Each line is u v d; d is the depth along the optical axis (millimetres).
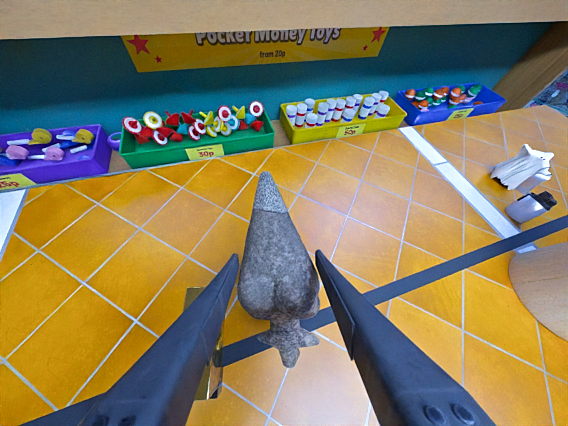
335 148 436
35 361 219
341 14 316
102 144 460
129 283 267
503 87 735
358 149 438
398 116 563
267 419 206
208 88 480
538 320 272
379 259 306
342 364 234
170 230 311
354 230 330
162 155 453
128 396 60
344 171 400
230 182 368
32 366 217
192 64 431
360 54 515
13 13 227
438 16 359
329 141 447
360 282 286
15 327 234
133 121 461
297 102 569
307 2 292
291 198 357
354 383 226
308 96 573
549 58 624
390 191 380
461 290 288
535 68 655
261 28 302
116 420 55
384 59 546
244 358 232
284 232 150
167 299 260
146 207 330
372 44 503
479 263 312
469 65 643
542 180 316
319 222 334
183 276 276
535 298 270
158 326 243
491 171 426
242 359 231
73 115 447
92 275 270
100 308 250
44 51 354
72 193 336
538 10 404
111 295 258
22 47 343
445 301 279
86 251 286
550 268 261
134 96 450
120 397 60
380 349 72
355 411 213
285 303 143
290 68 496
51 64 370
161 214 325
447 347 250
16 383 209
